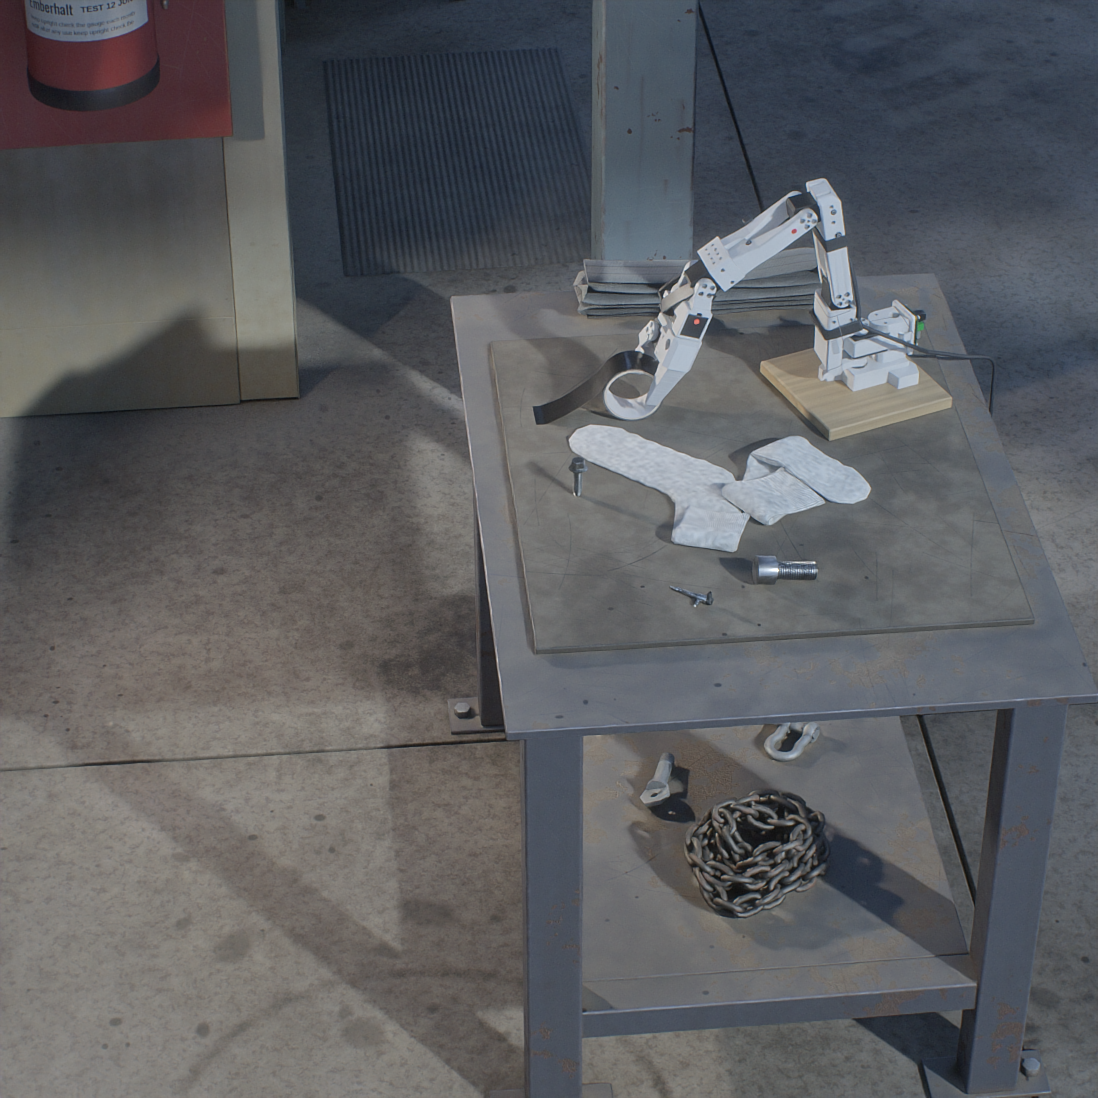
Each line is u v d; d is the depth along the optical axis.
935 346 3.492
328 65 5.441
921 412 3.350
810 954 3.271
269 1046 3.402
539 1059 3.225
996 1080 3.319
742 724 2.932
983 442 3.326
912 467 3.270
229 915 3.583
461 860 3.667
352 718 3.894
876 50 5.505
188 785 3.782
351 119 5.266
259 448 4.413
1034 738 3.022
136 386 4.468
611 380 3.311
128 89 3.889
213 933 3.557
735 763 3.540
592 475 3.257
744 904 3.303
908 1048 3.400
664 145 4.018
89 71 3.854
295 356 4.469
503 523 3.196
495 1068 3.375
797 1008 3.225
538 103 5.313
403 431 4.450
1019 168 5.130
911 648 3.017
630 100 3.972
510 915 3.585
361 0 5.683
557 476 3.255
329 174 5.107
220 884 3.629
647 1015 3.208
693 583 3.095
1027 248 4.902
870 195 5.047
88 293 4.366
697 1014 3.215
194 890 3.619
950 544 3.152
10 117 4.106
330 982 3.489
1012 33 5.570
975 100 5.340
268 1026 3.429
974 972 3.246
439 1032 3.422
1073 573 4.157
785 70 5.434
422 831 3.711
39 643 4.024
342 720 3.890
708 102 5.328
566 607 3.061
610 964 3.259
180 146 4.239
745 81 5.397
